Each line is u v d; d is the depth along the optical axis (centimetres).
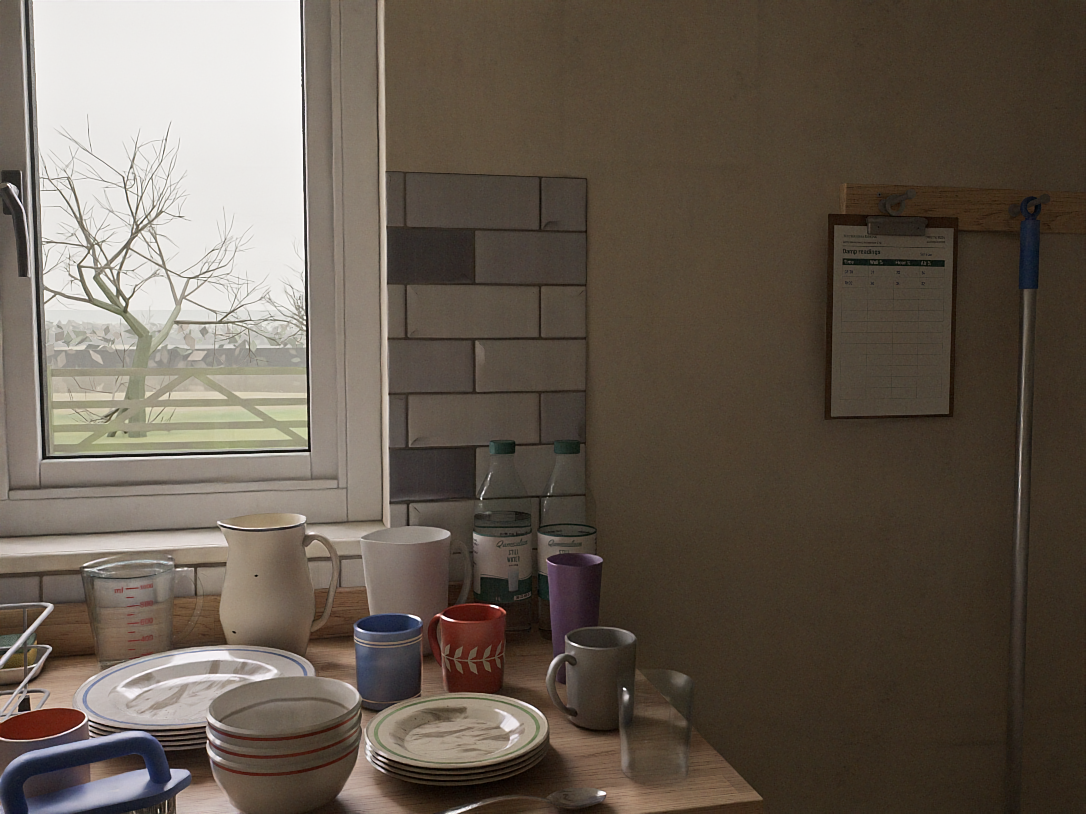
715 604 159.2
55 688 122.9
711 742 160.9
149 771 89.4
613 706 109.4
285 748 85.5
